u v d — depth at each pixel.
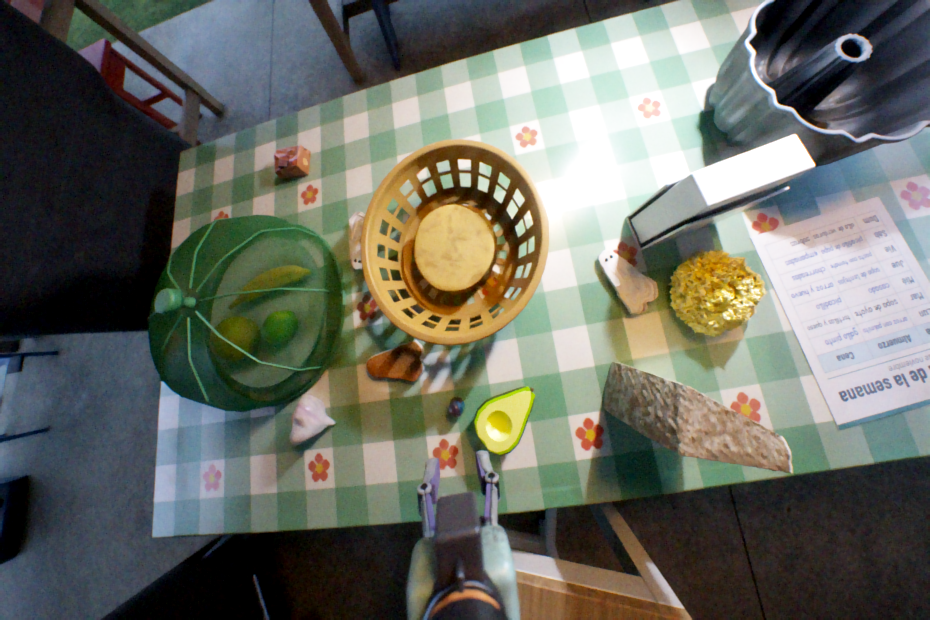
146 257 0.636
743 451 0.203
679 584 0.860
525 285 0.310
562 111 0.414
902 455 0.278
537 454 0.337
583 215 0.381
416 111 0.456
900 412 0.284
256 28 1.666
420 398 0.371
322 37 1.555
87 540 1.221
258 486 0.384
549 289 0.370
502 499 0.334
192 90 1.413
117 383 1.351
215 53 1.686
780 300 0.322
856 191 0.331
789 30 0.341
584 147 0.398
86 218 0.533
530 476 0.333
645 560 0.367
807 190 0.340
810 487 0.850
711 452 0.206
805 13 0.324
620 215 0.373
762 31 0.344
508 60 0.446
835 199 0.333
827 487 0.843
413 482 0.353
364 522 0.353
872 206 0.323
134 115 0.632
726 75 0.327
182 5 1.843
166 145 0.694
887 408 0.286
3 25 0.437
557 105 0.417
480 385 0.362
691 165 0.370
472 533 0.096
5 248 0.434
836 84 0.289
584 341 0.352
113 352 1.391
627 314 0.349
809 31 0.333
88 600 1.167
